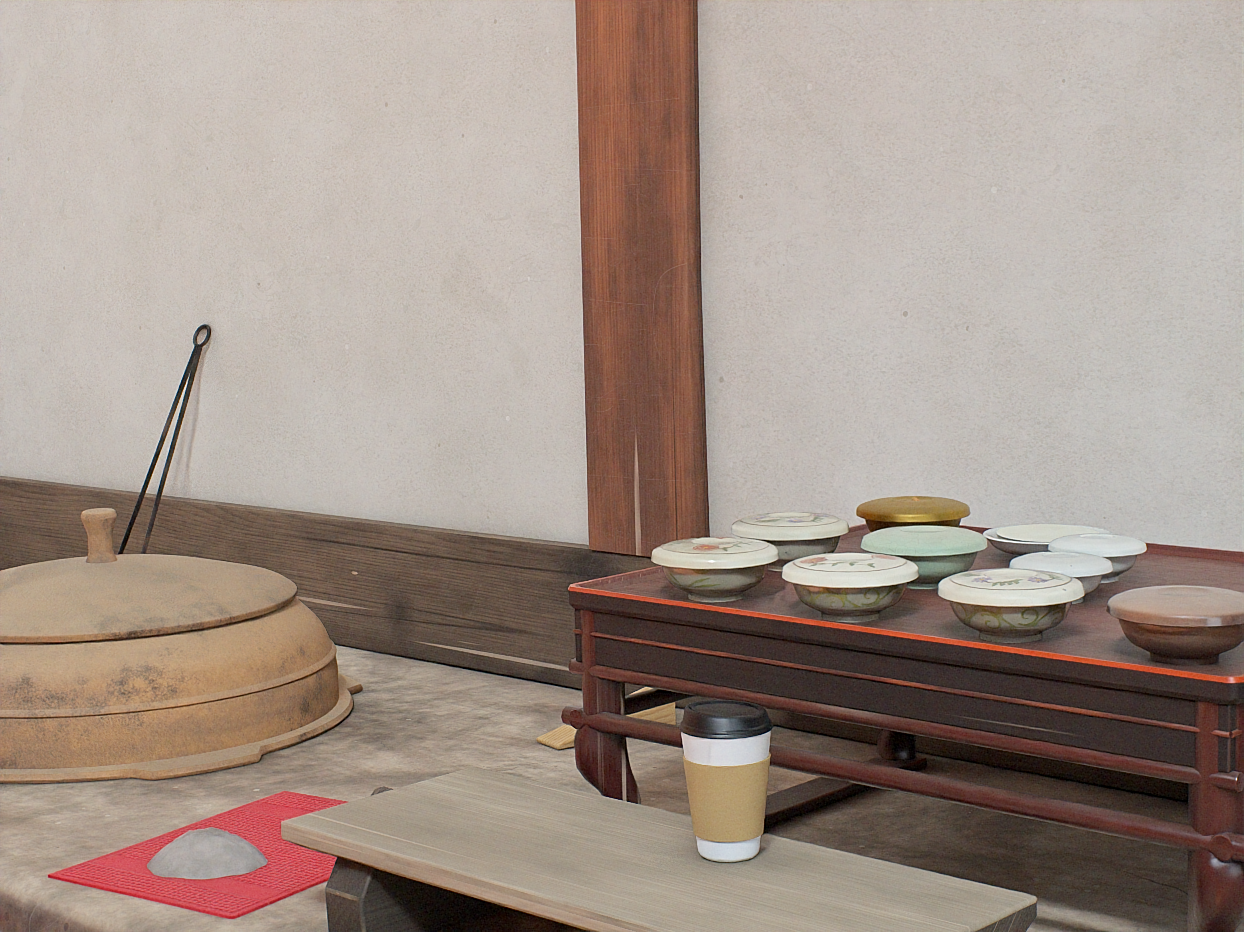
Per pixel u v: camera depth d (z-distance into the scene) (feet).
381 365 8.632
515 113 7.946
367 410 8.723
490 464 8.244
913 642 4.847
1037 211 6.441
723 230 7.306
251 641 7.211
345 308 8.752
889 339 6.871
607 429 7.686
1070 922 5.214
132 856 5.941
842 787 6.370
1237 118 5.964
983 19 6.501
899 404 6.871
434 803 5.367
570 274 7.836
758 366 7.262
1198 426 6.147
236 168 9.160
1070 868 5.642
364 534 8.727
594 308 7.664
